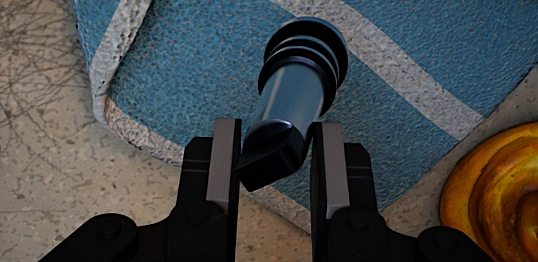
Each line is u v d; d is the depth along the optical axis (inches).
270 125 8.33
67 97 13.97
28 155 14.36
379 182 16.65
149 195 15.55
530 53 16.00
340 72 11.08
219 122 8.83
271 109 8.57
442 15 15.01
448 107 16.16
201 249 7.17
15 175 14.50
